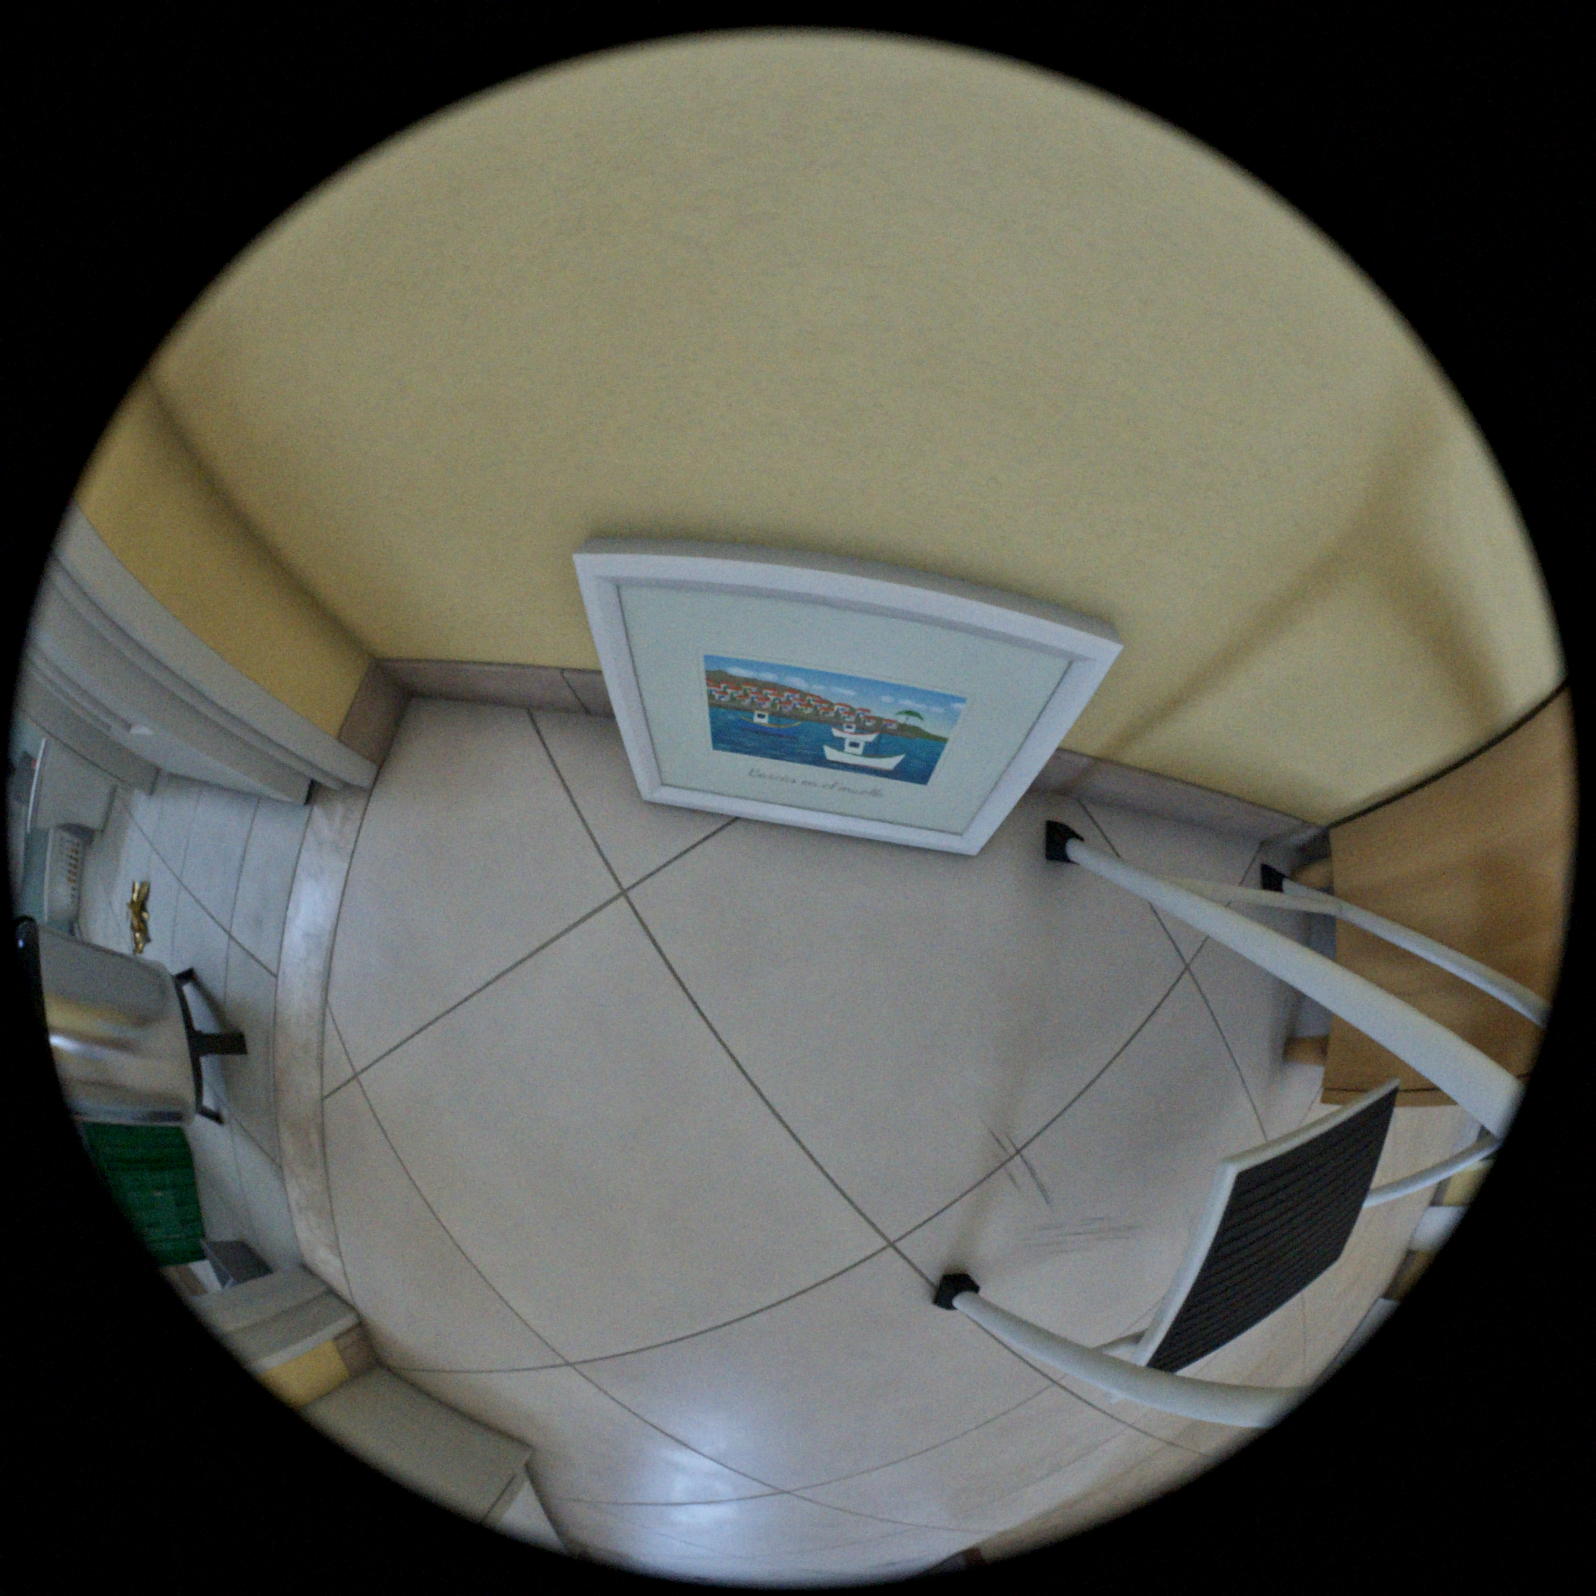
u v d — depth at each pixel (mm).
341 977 362
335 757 364
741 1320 278
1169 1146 325
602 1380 229
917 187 52
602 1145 336
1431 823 174
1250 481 108
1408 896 198
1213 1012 370
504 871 408
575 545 241
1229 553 148
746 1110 352
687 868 414
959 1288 266
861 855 420
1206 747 304
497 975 379
